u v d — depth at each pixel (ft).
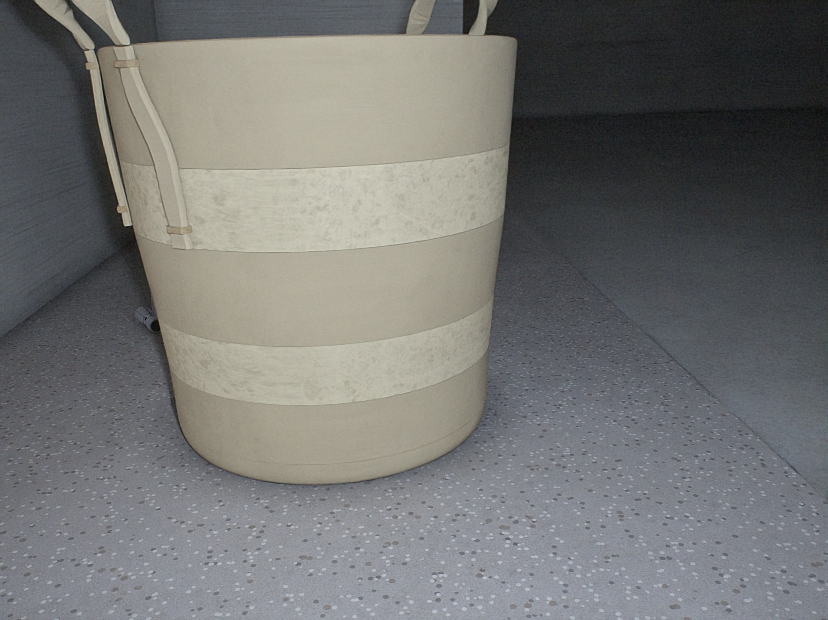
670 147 11.080
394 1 6.022
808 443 2.490
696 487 1.948
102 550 1.760
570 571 1.640
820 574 1.607
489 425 2.316
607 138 12.659
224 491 1.994
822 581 1.586
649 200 6.916
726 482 1.967
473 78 1.774
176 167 1.709
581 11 17.366
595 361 2.789
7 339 3.210
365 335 1.846
